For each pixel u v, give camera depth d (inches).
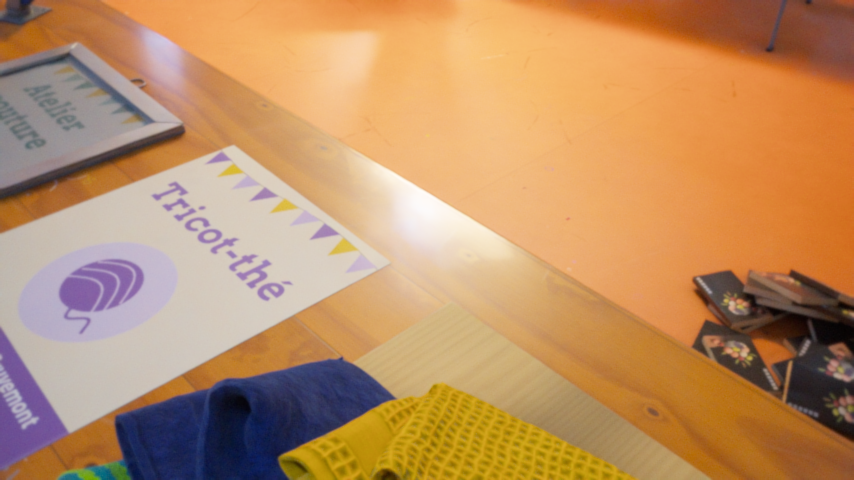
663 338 27.00
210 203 33.24
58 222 32.08
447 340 24.22
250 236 31.42
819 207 86.24
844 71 114.21
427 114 102.47
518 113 102.88
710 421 24.12
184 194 33.77
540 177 90.61
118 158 36.13
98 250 30.63
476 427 19.63
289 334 27.03
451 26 126.06
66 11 50.54
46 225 31.91
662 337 27.04
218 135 37.86
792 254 79.51
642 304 73.33
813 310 68.79
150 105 39.18
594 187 89.04
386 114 102.39
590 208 85.72
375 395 20.26
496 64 114.80
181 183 34.45
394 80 110.35
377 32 123.90
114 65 44.07
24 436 23.42
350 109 103.42
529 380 22.94
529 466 18.94
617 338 26.99
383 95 106.68
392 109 103.50
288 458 16.89
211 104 40.39
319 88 108.23
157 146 37.00
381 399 20.26
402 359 23.53
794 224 83.65
